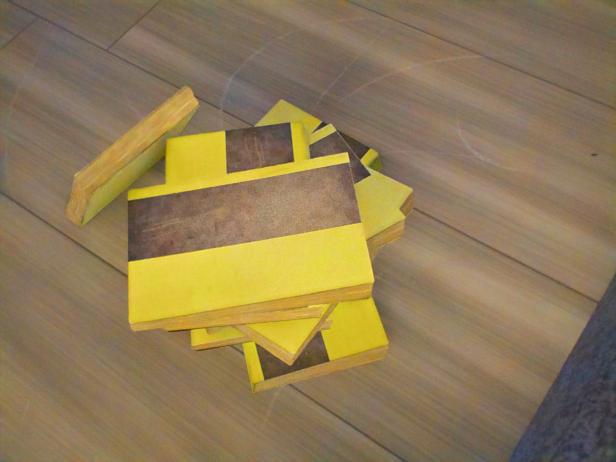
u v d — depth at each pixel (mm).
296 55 756
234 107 728
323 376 573
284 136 569
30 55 797
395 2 782
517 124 681
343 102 717
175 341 601
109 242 659
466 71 721
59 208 685
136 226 519
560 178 645
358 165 568
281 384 571
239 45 772
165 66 768
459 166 663
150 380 586
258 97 732
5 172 715
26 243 668
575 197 634
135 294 490
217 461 547
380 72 732
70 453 561
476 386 556
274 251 497
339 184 520
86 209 570
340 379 570
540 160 657
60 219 678
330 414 556
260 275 489
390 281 610
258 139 571
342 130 699
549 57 720
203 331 565
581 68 708
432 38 749
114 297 629
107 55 785
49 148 725
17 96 767
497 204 638
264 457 545
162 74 762
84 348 607
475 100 701
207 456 549
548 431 89
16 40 812
